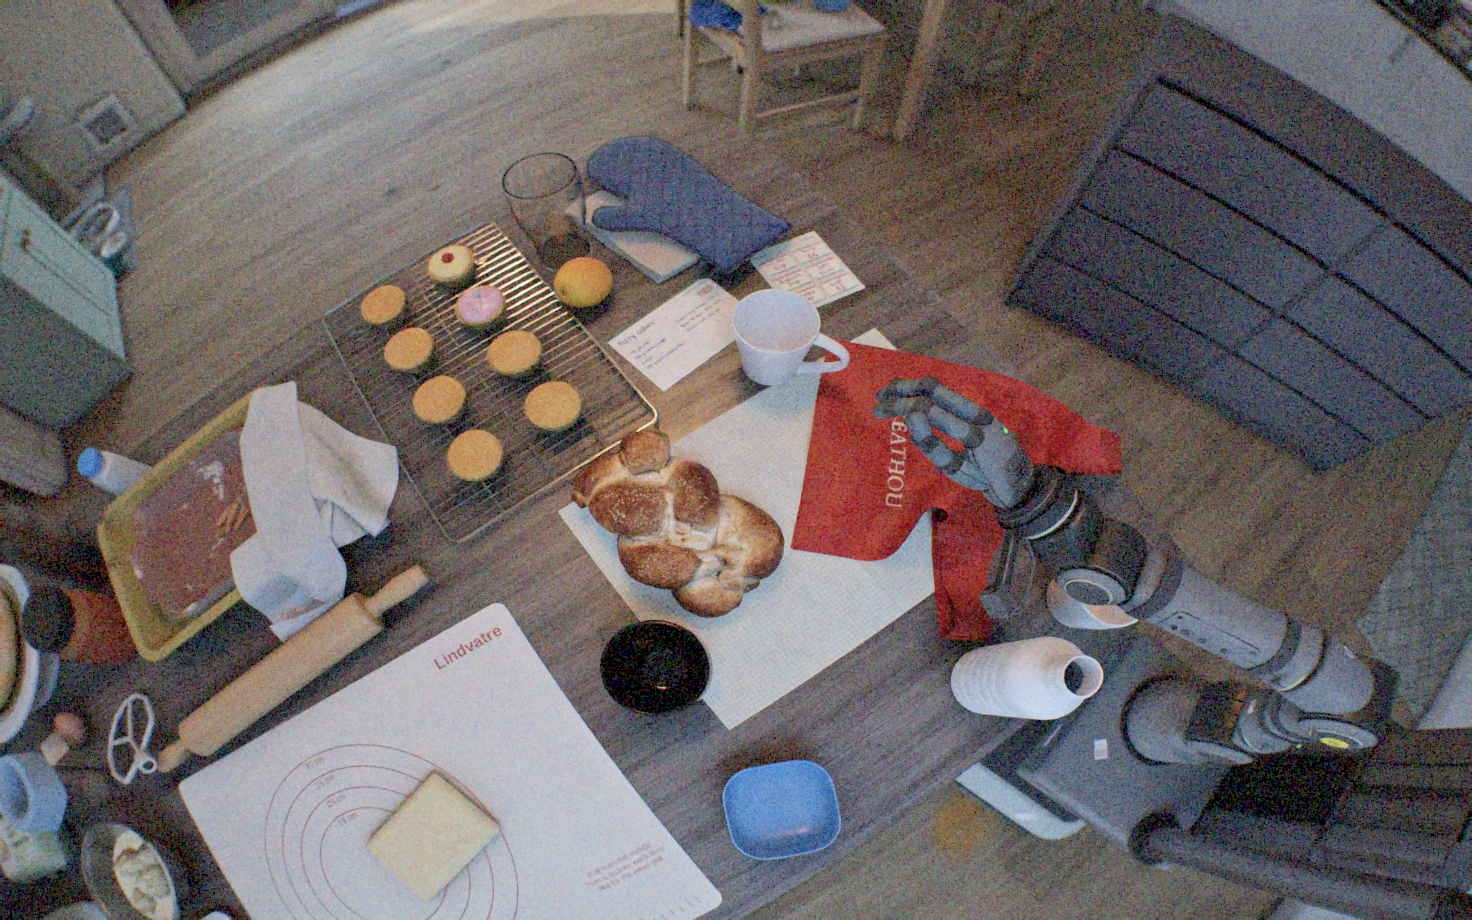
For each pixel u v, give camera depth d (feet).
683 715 2.049
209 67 7.441
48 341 4.490
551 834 1.884
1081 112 7.451
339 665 2.041
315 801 1.856
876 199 6.615
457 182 6.591
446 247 2.665
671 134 6.889
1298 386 4.901
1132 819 2.571
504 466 2.322
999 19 6.373
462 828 1.812
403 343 2.297
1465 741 1.466
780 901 4.307
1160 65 3.274
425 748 1.959
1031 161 6.991
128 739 1.768
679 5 7.159
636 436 2.182
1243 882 1.796
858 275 2.659
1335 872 1.419
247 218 6.448
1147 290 5.034
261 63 7.732
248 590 1.922
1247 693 2.154
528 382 2.441
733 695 2.076
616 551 2.229
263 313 5.953
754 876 1.865
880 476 2.328
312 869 1.761
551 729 2.009
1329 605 5.208
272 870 1.740
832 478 2.306
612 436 2.375
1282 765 2.341
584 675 2.081
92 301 5.165
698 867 1.870
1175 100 3.374
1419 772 1.582
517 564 2.201
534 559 2.209
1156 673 2.824
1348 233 3.395
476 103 7.106
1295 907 3.968
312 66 7.592
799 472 2.350
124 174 6.891
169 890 1.542
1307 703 1.447
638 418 2.346
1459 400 3.781
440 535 2.224
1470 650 4.841
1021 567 2.254
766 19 5.501
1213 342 5.143
